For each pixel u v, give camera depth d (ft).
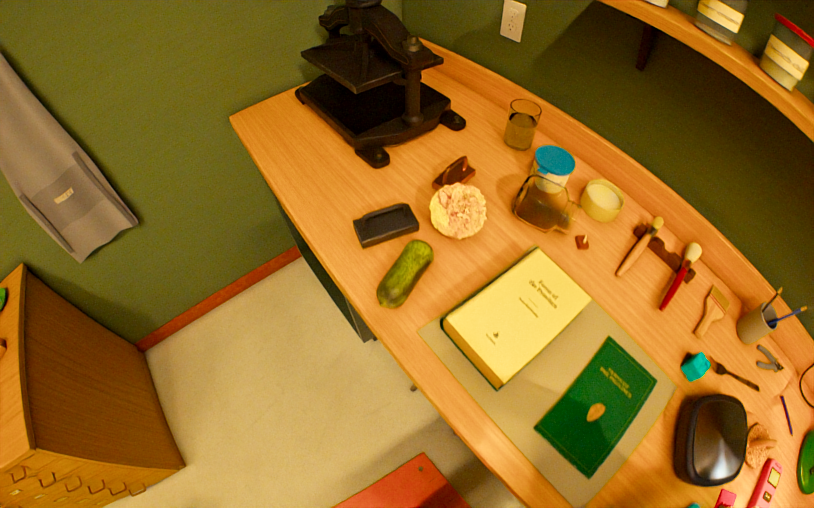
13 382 1.416
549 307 1.728
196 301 4.687
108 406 2.674
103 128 2.337
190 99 2.834
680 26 1.067
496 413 1.551
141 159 2.842
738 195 1.651
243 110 3.264
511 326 1.673
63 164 2.121
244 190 4.057
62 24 1.442
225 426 3.907
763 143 1.327
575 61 2.323
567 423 1.478
